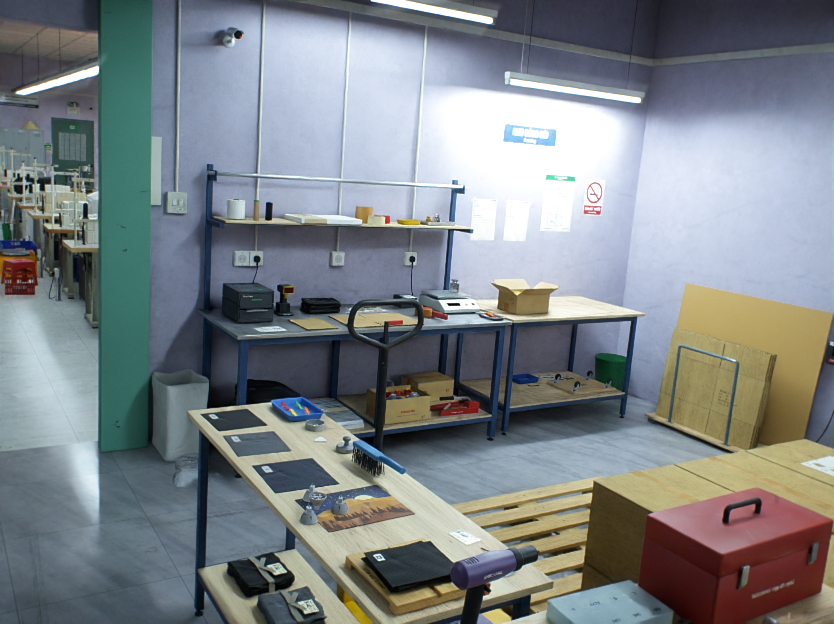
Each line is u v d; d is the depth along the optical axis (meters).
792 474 2.897
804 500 2.663
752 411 5.213
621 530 2.595
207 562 3.413
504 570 1.555
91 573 3.262
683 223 6.048
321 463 2.501
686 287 6.016
